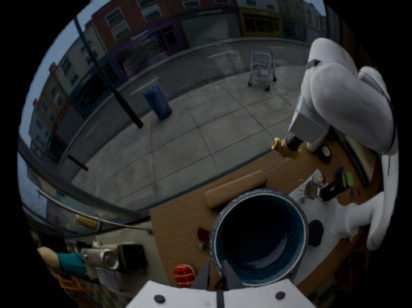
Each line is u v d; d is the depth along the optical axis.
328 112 0.070
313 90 0.078
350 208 0.187
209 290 0.265
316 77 0.067
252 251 0.304
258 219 0.352
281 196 0.237
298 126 0.179
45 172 0.129
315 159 0.399
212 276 0.296
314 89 0.075
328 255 0.188
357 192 0.232
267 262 0.260
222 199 0.391
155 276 0.414
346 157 0.334
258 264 0.267
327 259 0.180
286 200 0.230
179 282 0.256
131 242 0.498
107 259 0.256
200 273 0.081
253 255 0.295
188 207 0.448
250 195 0.263
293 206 0.219
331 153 0.354
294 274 0.201
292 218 0.221
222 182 0.467
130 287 0.362
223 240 0.248
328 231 0.242
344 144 0.340
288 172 0.414
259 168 0.457
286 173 0.415
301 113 0.147
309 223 0.269
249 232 0.339
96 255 0.247
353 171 0.285
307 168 0.395
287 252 0.195
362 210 0.110
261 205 0.275
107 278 0.302
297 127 0.183
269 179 0.424
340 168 0.292
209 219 0.408
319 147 0.394
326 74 0.052
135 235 0.558
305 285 0.163
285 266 0.164
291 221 0.224
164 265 0.341
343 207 0.229
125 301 0.637
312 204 0.323
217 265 0.203
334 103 0.057
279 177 0.416
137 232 0.566
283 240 0.282
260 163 0.465
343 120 0.059
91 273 0.208
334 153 0.373
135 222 0.745
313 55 0.064
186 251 0.362
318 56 0.056
